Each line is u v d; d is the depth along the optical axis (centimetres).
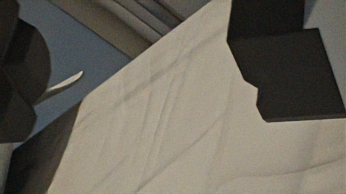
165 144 47.0
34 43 10.7
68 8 169.5
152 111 51.8
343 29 7.2
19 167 69.5
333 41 7.3
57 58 162.2
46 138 67.3
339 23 7.1
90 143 58.2
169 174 44.2
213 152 41.4
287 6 7.6
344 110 8.2
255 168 37.0
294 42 7.5
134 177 48.0
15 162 71.1
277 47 7.6
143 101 54.1
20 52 10.4
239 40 7.6
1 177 59.7
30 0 164.1
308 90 8.0
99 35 172.0
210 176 40.2
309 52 7.5
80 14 171.0
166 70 53.7
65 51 164.4
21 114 10.2
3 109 9.9
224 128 41.9
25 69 10.4
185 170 42.9
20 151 71.6
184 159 43.8
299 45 7.5
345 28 7.2
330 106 8.2
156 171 45.9
